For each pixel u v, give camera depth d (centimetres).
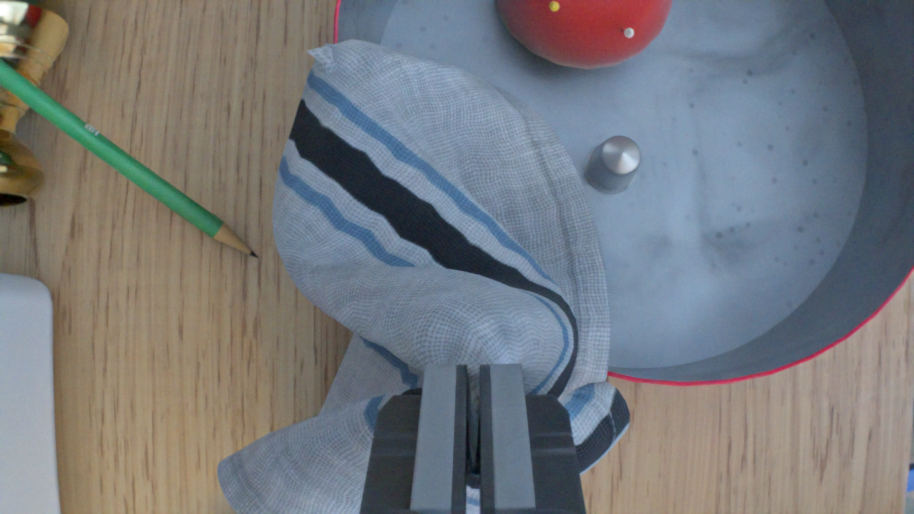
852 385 24.8
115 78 27.8
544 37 23.4
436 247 19.1
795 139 25.4
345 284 16.4
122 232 27.2
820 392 24.9
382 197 19.2
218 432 26.3
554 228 20.8
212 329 26.6
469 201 19.5
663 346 25.1
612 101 26.0
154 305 26.9
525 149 21.2
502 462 9.8
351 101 19.3
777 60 25.7
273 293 26.6
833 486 24.5
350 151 19.2
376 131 19.2
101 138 24.1
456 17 26.6
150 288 26.9
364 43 19.7
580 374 18.8
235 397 26.4
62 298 27.2
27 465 23.0
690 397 25.3
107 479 26.4
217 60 27.5
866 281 20.9
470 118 20.8
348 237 19.1
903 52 21.7
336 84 19.5
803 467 24.7
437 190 19.3
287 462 15.8
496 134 21.0
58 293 27.2
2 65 22.5
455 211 19.3
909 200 20.9
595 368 18.7
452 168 21.3
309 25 27.4
